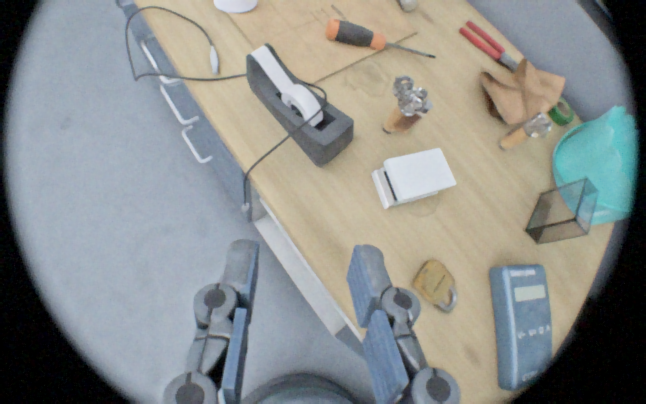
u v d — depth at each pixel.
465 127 0.443
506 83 0.450
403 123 0.369
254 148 0.349
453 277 0.333
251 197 0.754
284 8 0.462
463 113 0.455
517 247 0.371
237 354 0.075
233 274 0.101
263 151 0.350
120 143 1.178
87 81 1.260
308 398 0.739
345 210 0.341
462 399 0.271
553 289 0.354
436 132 0.425
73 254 0.953
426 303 0.313
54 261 0.920
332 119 0.332
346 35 0.432
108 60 1.334
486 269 0.347
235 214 1.166
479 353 0.299
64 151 1.102
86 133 1.158
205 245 1.089
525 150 0.454
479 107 0.471
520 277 0.315
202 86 0.370
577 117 0.537
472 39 0.539
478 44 0.537
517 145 0.454
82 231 0.996
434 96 0.456
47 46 1.285
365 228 0.337
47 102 1.168
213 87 0.373
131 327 0.904
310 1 0.483
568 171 0.416
